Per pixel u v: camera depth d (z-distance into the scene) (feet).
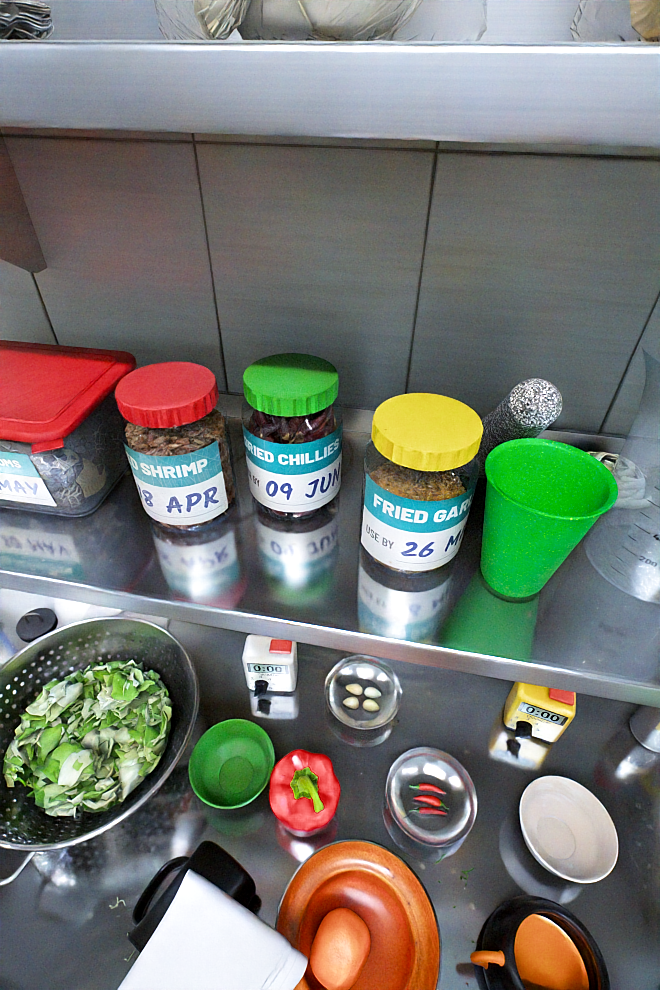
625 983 1.678
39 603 2.816
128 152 1.426
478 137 0.546
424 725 2.317
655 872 1.905
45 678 2.266
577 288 1.423
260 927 1.467
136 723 2.117
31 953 1.726
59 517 1.496
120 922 1.789
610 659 1.155
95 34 1.234
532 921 1.767
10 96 0.605
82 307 1.776
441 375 1.673
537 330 1.519
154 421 1.202
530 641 1.189
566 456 1.197
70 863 1.918
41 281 1.742
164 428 1.324
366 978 1.663
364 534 1.326
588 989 1.635
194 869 1.707
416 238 1.424
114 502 1.547
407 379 1.715
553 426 1.713
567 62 0.491
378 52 0.514
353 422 1.815
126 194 1.501
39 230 1.625
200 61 0.547
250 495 1.575
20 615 2.756
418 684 2.467
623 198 1.269
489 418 1.333
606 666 1.142
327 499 1.473
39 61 0.577
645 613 1.250
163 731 2.047
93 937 1.758
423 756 2.158
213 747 2.162
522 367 1.602
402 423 1.142
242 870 1.720
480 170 1.290
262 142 1.346
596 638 1.196
